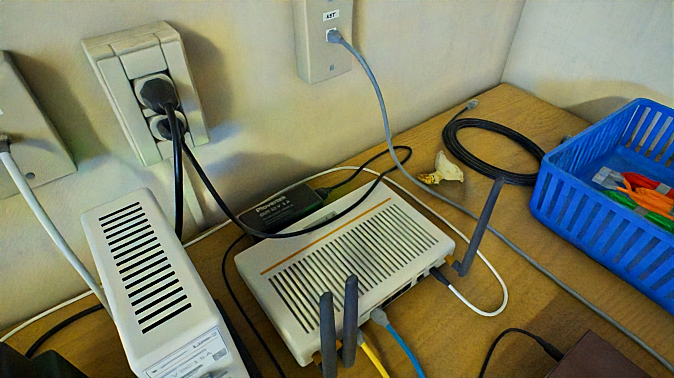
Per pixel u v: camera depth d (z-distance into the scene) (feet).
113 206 0.974
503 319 1.401
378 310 1.350
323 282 1.400
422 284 1.510
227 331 0.809
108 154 1.329
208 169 1.627
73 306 1.450
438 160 1.854
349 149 2.142
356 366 1.284
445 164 1.817
